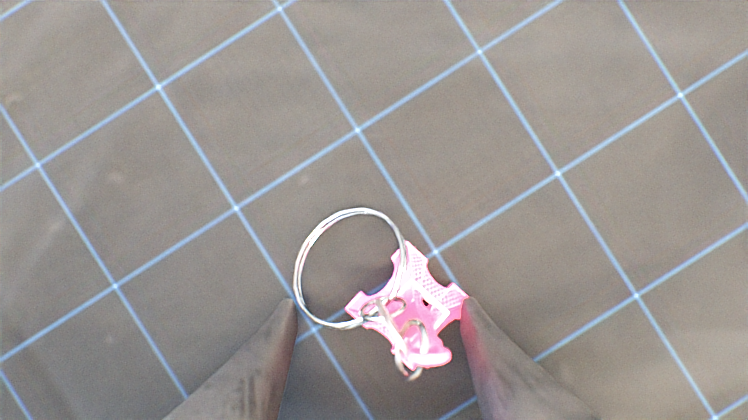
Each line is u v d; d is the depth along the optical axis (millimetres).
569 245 149
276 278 149
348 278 149
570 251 149
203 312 150
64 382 150
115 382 150
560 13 149
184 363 150
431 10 149
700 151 148
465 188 149
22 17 150
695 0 148
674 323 148
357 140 149
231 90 149
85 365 150
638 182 148
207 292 149
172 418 95
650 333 148
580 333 149
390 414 149
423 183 149
